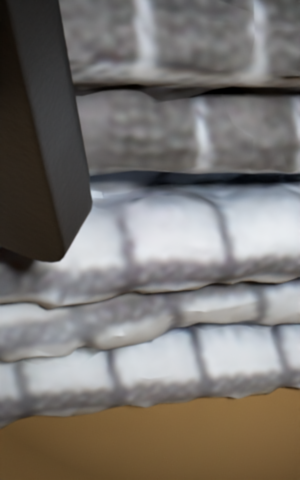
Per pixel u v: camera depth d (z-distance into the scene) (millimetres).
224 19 108
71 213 90
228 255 121
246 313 131
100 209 119
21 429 131
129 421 135
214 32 107
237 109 115
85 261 116
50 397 127
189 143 113
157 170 114
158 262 118
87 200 92
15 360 121
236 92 116
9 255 112
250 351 136
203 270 120
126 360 131
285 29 109
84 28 103
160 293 125
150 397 132
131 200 122
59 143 82
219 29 107
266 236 123
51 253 93
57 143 82
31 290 114
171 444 134
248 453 135
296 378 139
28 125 77
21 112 76
